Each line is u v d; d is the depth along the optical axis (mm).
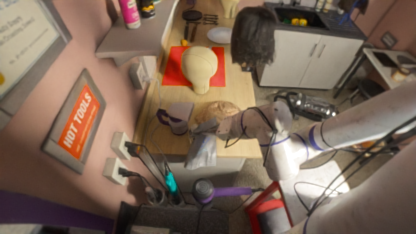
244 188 738
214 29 1476
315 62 1951
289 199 753
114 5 623
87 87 505
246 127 591
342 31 1678
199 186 708
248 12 921
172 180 691
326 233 357
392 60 1598
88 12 482
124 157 722
